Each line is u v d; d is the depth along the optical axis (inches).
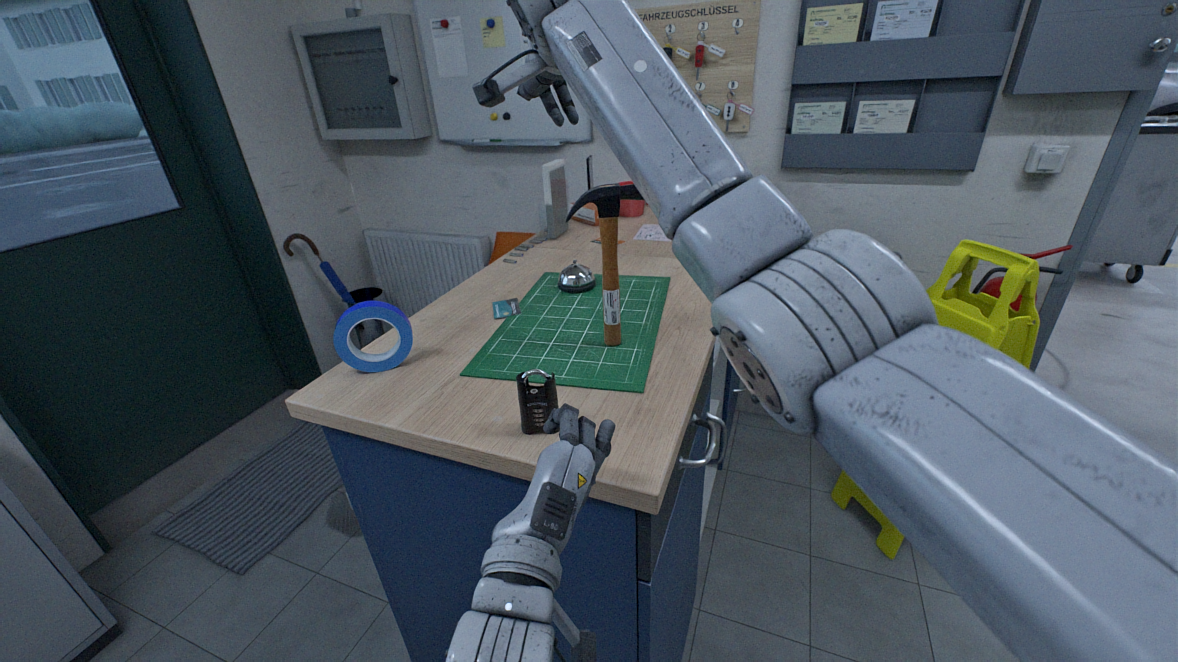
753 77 64.86
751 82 65.16
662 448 24.79
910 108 59.03
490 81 16.46
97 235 71.74
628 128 13.13
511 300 41.45
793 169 68.57
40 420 68.59
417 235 94.17
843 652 52.46
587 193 28.94
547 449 17.73
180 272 82.26
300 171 89.12
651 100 13.11
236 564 65.85
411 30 79.67
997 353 8.56
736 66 64.98
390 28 75.77
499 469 25.58
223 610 60.58
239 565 65.66
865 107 60.57
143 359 78.96
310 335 95.38
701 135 12.81
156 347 80.42
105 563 67.63
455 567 32.66
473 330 37.29
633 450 24.78
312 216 92.52
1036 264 47.52
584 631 16.81
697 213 12.33
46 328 67.97
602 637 29.83
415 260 97.01
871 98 61.61
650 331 35.34
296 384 102.67
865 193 66.63
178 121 79.27
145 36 73.97
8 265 63.87
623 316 37.67
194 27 70.93
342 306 101.53
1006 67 55.87
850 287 10.17
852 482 66.68
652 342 33.94
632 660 29.74
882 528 62.62
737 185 12.66
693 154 12.78
